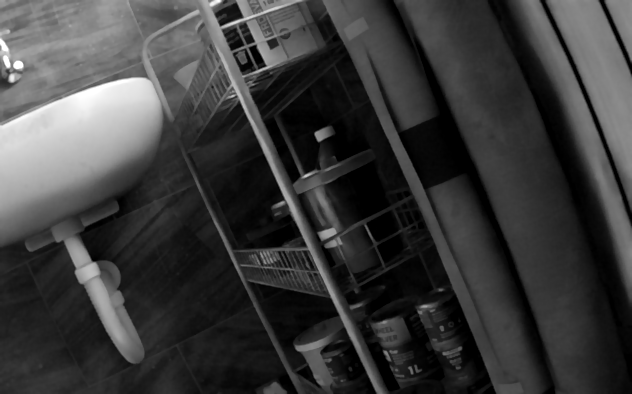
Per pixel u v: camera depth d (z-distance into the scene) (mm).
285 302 1509
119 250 1390
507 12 658
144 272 1404
